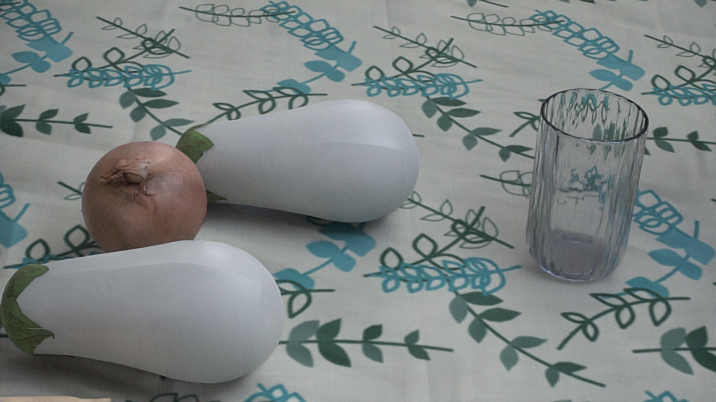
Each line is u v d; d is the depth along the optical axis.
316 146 0.967
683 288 0.972
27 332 0.853
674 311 0.951
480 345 0.913
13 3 1.245
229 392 0.865
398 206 0.991
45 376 0.867
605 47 1.240
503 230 1.014
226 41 1.212
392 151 0.970
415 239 1.000
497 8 1.287
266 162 0.975
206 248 0.847
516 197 1.048
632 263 0.991
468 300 0.949
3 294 0.863
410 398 0.869
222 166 0.982
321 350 0.900
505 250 0.995
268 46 1.209
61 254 0.965
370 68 1.188
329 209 0.980
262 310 0.835
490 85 1.177
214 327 0.824
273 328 0.842
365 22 1.252
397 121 0.986
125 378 0.870
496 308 0.943
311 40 1.221
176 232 0.927
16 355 0.881
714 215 1.044
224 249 0.849
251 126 0.987
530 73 1.196
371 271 0.968
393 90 1.162
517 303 0.949
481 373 0.891
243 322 0.828
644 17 1.289
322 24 1.245
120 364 0.859
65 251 0.967
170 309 0.826
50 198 1.016
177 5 1.259
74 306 0.842
